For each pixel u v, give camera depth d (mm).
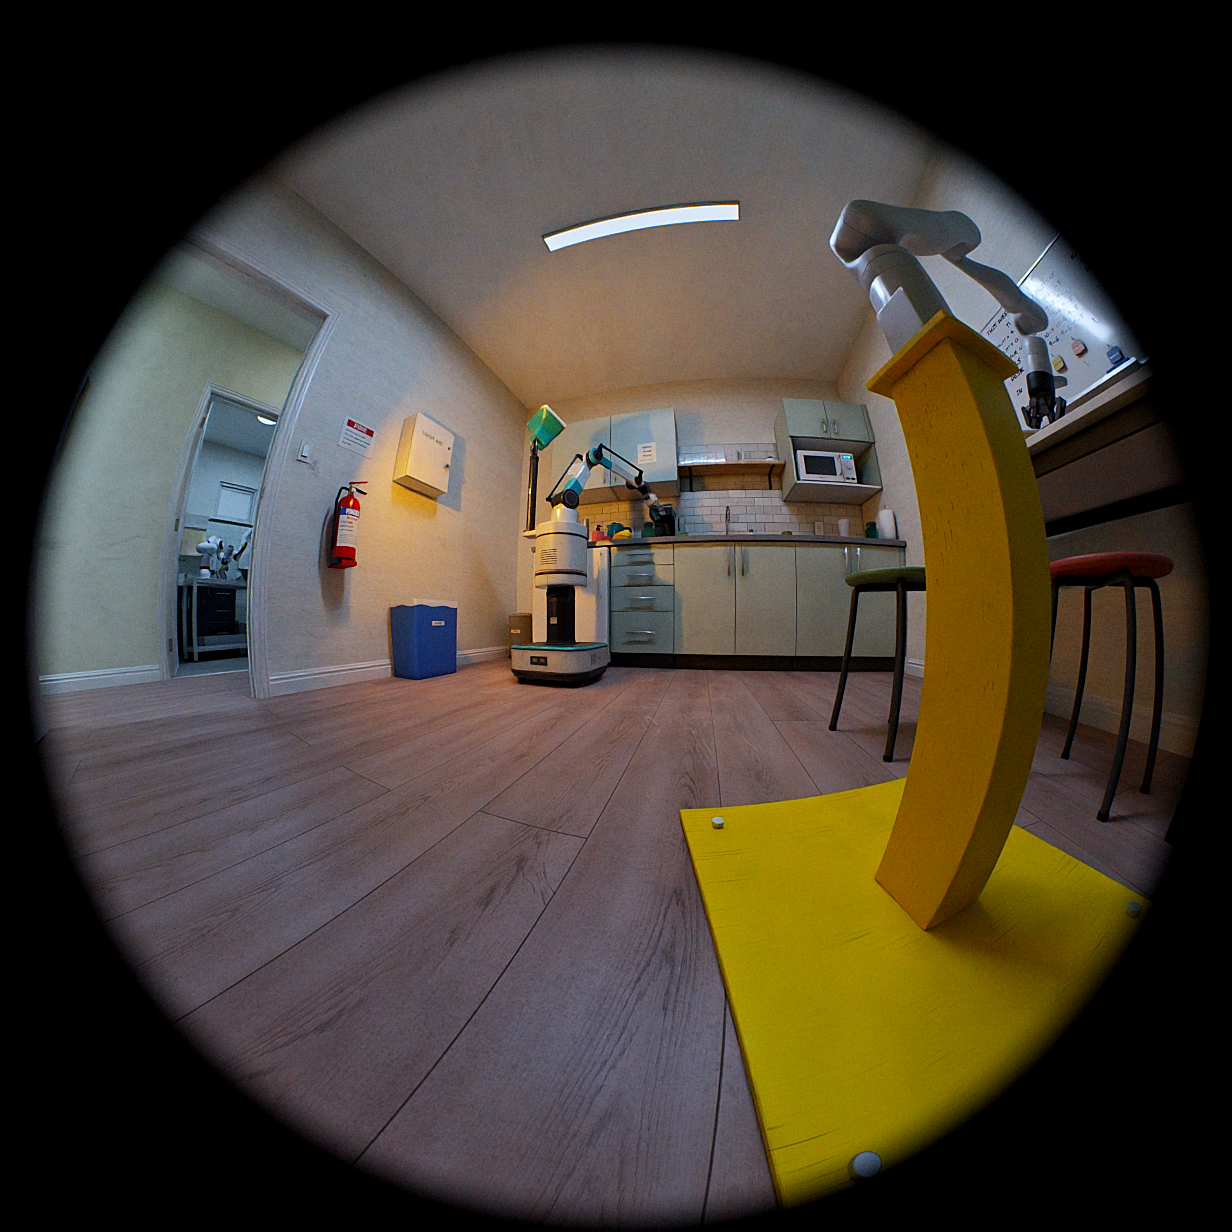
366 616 1480
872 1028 83
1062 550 463
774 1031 111
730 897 272
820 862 301
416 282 1124
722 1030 128
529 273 1284
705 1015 144
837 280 1062
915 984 101
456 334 1730
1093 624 347
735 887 287
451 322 1594
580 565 1628
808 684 1497
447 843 364
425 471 1645
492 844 378
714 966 195
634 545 2129
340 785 448
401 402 1469
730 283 1342
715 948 214
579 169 553
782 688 1429
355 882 244
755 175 497
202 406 681
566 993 170
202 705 618
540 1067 97
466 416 2086
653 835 417
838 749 669
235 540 2242
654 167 543
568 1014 149
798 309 1435
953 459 170
